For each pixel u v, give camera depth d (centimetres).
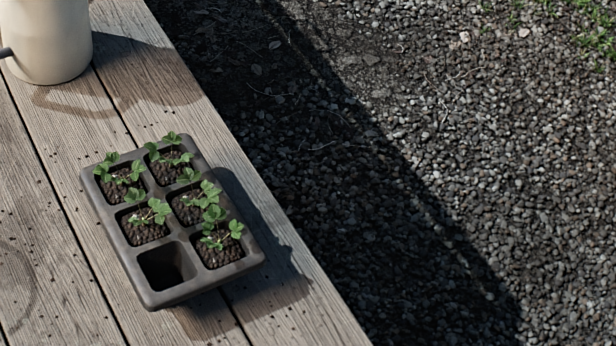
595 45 213.8
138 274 75.4
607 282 163.4
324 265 167.6
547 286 162.4
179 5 224.8
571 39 215.8
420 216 176.5
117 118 95.2
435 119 196.9
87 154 91.4
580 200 178.9
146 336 75.9
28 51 94.8
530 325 157.5
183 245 77.7
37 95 97.5
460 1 226.9
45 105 96.4
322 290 79.6
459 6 226.3
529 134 192.5
